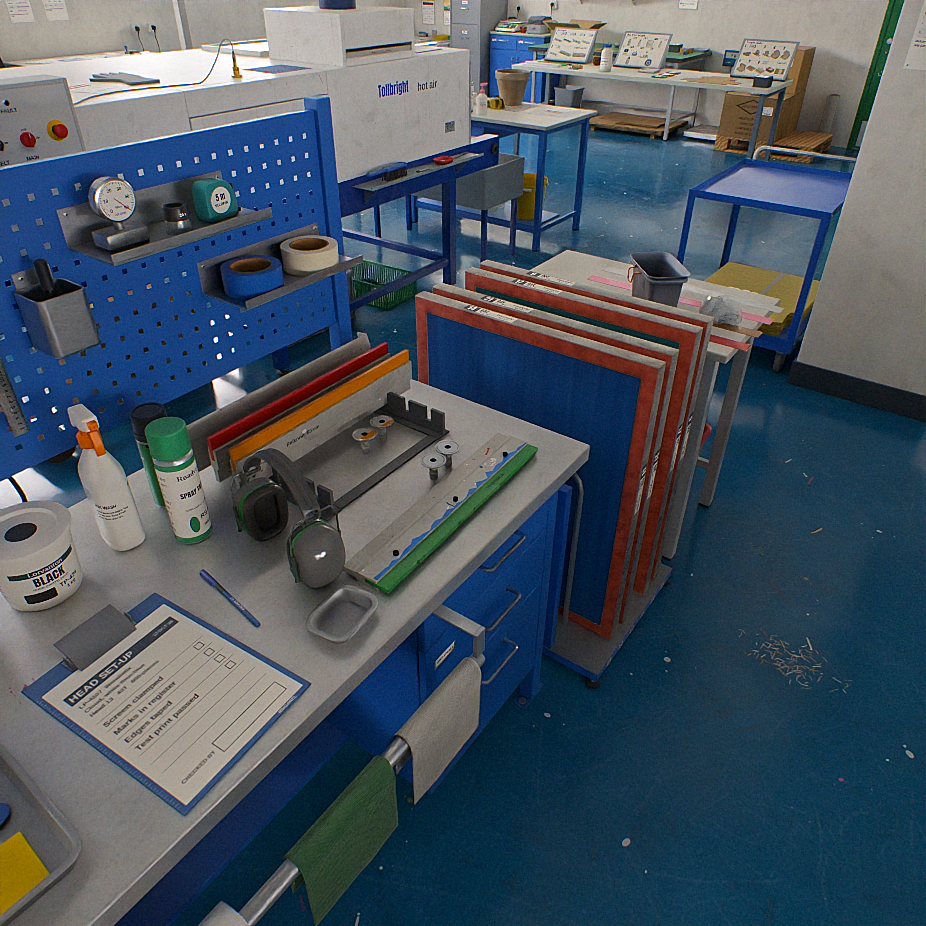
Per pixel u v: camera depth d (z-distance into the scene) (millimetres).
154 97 2532
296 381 1560
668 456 1975
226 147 1349
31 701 1015
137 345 1338
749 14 7846
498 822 1740
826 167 7159
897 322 3137
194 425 1383
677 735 1938
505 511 1368
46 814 863
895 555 2527
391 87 3435
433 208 5433
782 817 1755
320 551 1144
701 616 2287
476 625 1188
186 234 1197
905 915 1578
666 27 8382
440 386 2045
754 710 2004
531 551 1624
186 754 946
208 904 1586
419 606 1168
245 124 1365
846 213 3058
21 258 1124
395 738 1082
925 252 2956
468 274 2088
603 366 1690
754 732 1947
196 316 1422
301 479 1130
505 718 1977
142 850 848
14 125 2106
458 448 1460
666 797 1795
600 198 6191
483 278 2063
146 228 1182
